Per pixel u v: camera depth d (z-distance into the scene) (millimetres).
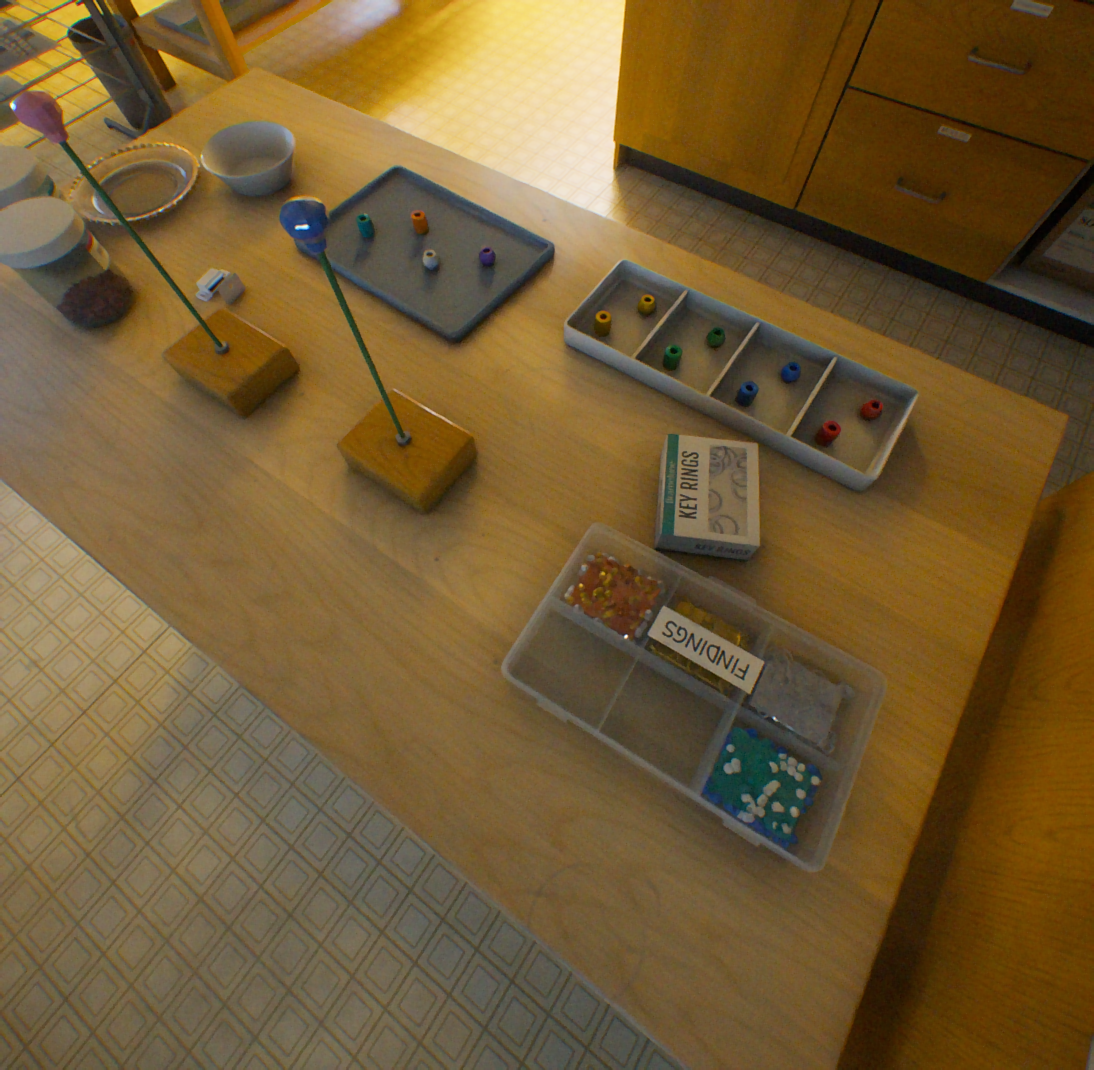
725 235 1724
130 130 1986
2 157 572
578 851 378
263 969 950
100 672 1174
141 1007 930
